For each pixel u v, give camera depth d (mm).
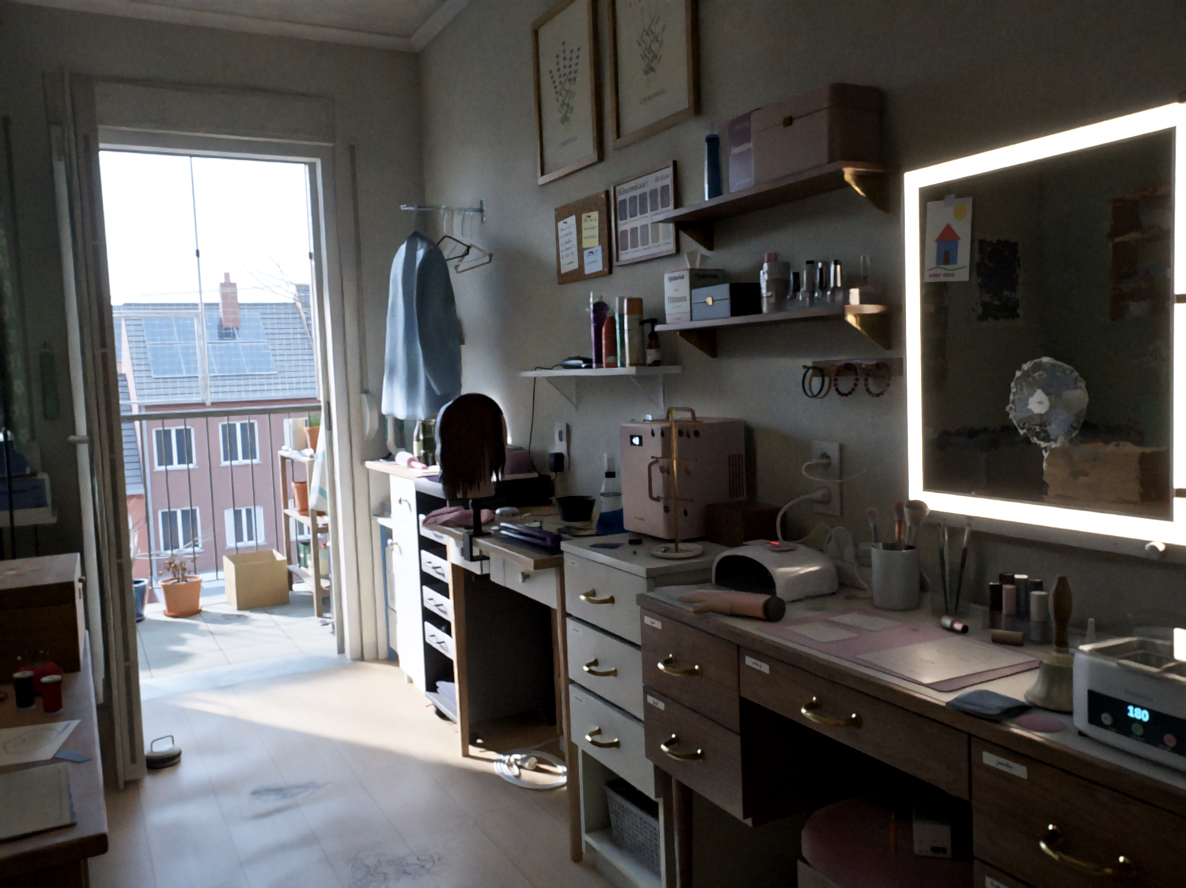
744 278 2324
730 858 2121
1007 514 1672
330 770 3065
